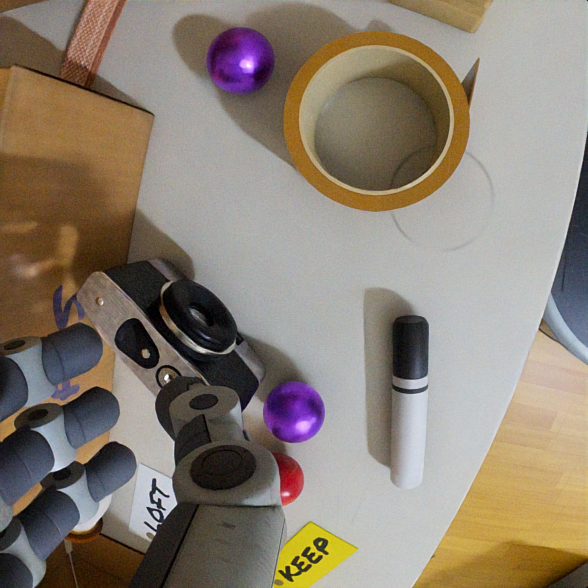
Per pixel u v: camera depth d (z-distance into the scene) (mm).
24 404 124
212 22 241
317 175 204
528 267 232
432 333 255
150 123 260
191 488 92
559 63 198
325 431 287
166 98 259
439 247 242
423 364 240
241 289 277
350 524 301
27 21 269
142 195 279
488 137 221
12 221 170
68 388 255
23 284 190
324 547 310
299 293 269
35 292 201
